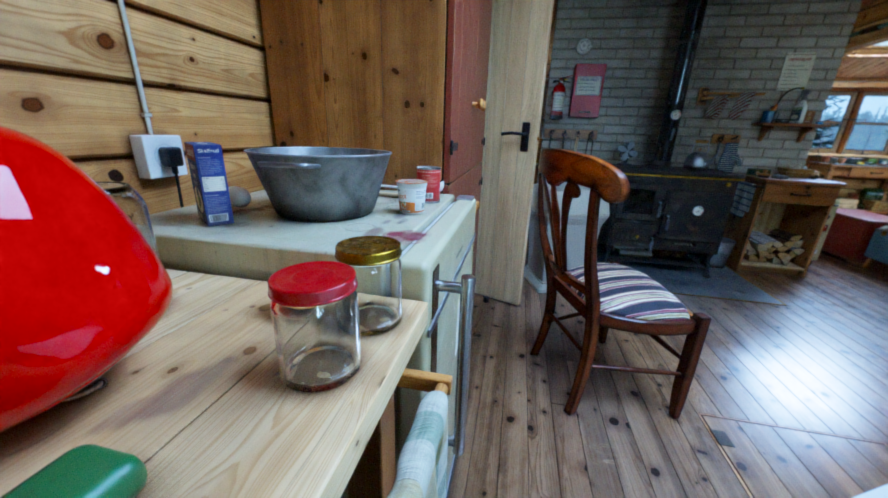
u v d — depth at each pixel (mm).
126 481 203
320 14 938
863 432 1313
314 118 1030
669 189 2582
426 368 538
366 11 914
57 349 220
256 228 602
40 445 246
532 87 1795
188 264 560
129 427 263
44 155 242
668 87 2942
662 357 1721
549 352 1728
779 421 1351
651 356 1726
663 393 1477
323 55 970
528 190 1943
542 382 1518
